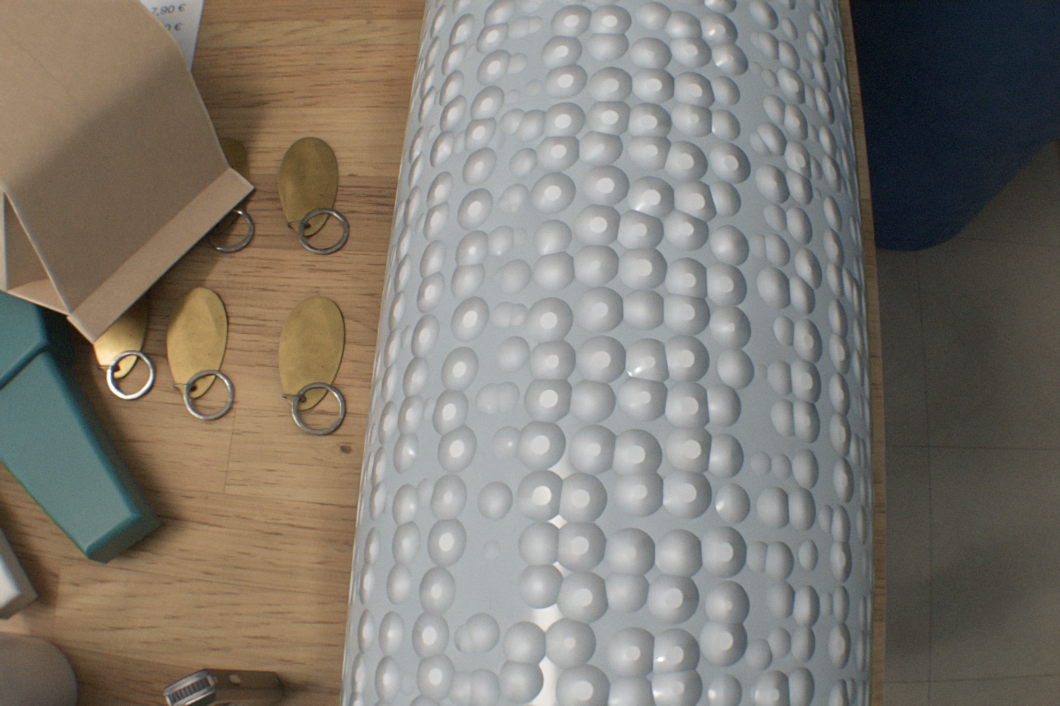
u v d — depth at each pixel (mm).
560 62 281
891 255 1423
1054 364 1356
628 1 284
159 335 471
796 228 272
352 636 269
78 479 414
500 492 242
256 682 377
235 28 534
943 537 1279
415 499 257
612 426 241
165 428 455
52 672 393
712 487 237
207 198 477
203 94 519
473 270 269
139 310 472
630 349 247
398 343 285
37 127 381
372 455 284
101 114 405
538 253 261
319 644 419
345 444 450
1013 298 1394
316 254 483
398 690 240
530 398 247
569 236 260
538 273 259
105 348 465
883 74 1046
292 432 453
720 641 225
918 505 1296
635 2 283
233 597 427
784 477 245
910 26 952
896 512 1294
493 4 302
